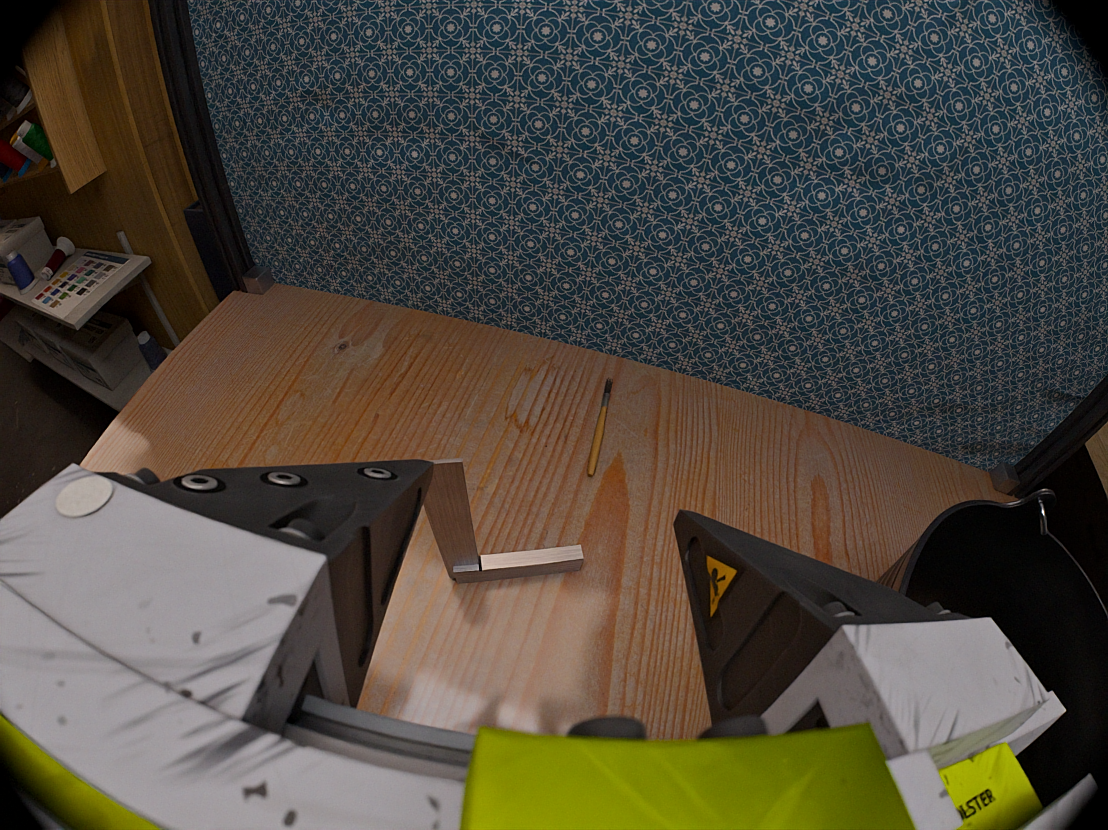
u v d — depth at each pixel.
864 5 0.221
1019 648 0.247
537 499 0.472
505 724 0.331
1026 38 0.162
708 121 0.357
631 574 0.428
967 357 0.434
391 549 0.075
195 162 0.470
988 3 0.161
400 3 0.317
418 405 0.537
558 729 0.332
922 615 0.057
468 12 0.320
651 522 0.466
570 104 0.379
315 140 0.459
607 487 0.489
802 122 0.327
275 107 0.426
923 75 0.243
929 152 0.293
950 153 0.283
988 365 0.427
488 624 0.386
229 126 0.452
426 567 0.414
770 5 0.254
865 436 0.572
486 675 0.356
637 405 0.566
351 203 0.527
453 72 0.373
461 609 0.392
